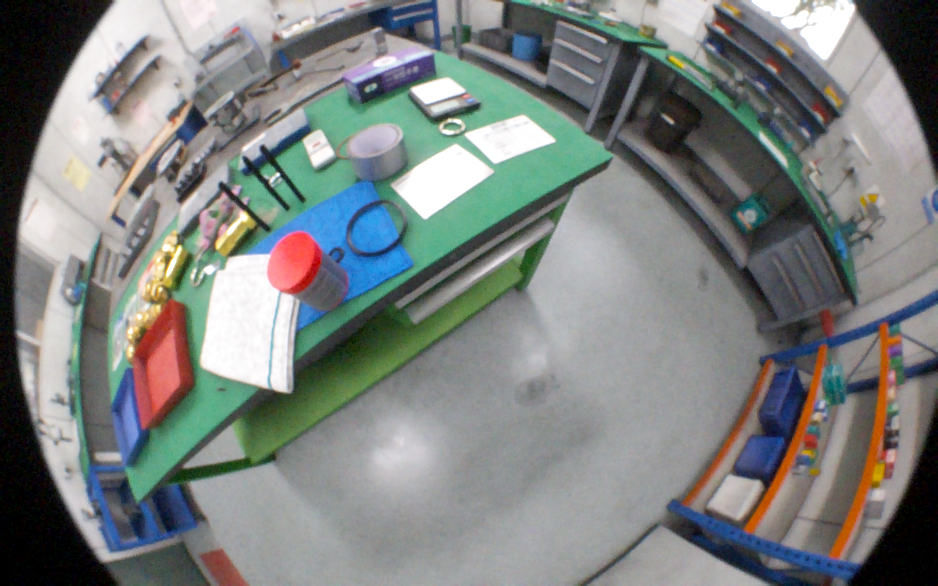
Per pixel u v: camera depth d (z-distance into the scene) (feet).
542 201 1.395
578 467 3.096
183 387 0.812
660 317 3.878
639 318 3.871
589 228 4.434
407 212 1.279
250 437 2.482
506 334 3.775
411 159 1.417
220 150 1.644
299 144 1.534
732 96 2.402
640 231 4.462
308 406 2.739
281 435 2.560
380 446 3.171
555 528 2.747
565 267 4.156
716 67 2.779
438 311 3.218
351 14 3.808
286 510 2.592
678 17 2.528
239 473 2.691
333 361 2.962
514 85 6.200
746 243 3.783
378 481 2.977
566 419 3.354
